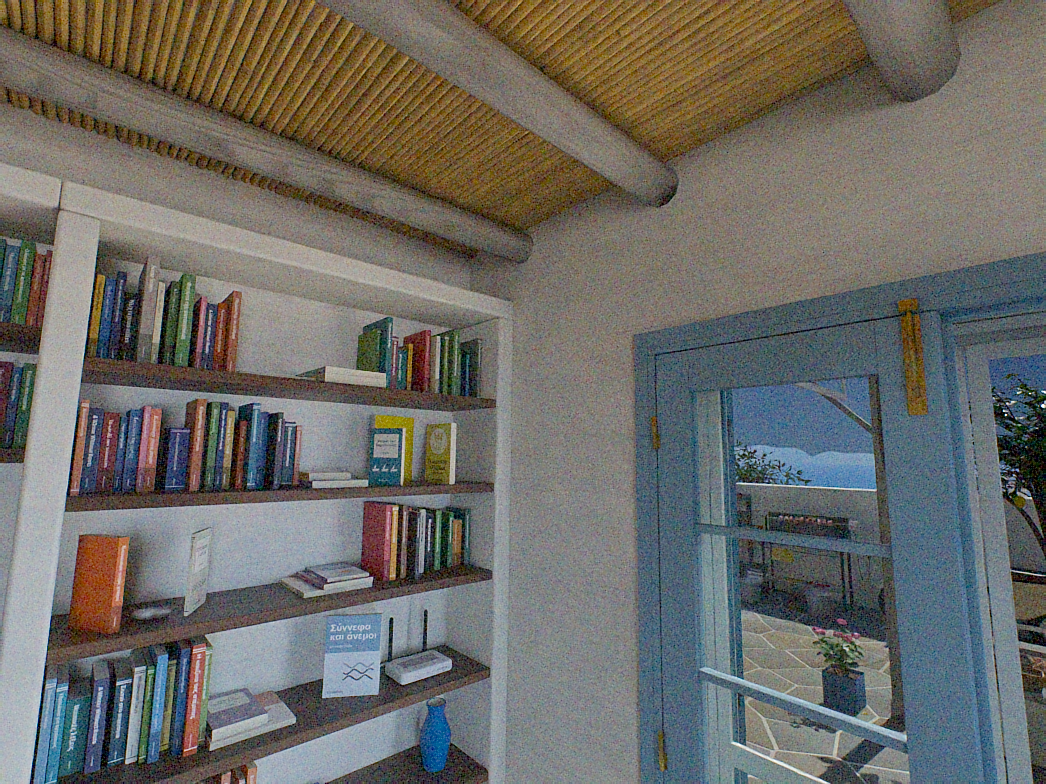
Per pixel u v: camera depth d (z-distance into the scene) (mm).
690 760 1232
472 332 1994
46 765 1117
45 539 1016
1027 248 882
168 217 1204
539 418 1763
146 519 1366
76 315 1078
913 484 959
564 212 1768
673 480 1338
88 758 1136
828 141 1142
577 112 1137
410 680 1593
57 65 1027
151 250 1301
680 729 1258
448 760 1732
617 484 1487
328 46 1065
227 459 1363
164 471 1317
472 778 1638
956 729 882
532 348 1825
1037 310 1047
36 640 996
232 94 1207
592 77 1136
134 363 1146
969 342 1142
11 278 1122
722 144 1338
